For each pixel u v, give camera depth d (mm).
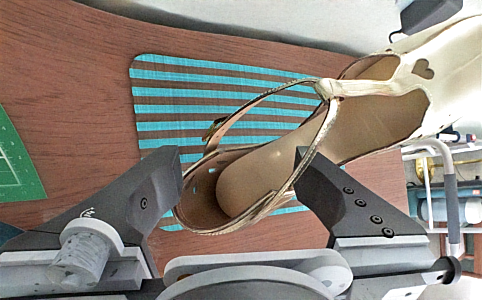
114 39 245
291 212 387
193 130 299
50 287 66
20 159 216
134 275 72
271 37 361
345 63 416
